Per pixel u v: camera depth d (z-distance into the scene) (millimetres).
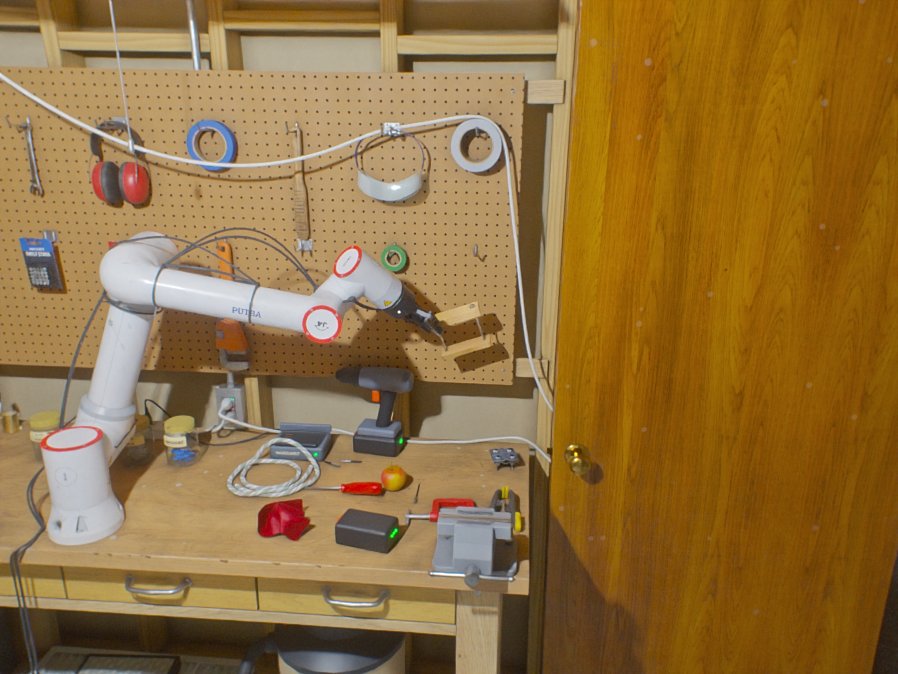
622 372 1841
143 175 1854
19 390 2308
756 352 1823
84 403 1708
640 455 1916
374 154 1823
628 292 1774
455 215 1851
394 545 1614
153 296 1491
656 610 2071
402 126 1728
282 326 1537
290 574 1566
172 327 2031
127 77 1827
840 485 1942
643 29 1588
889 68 1614
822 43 1597
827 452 1911
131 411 1746
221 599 1680
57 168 1919
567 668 2136
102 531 1641
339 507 1756
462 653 1660
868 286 1769
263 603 1672
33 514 1682
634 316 1794
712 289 1772
